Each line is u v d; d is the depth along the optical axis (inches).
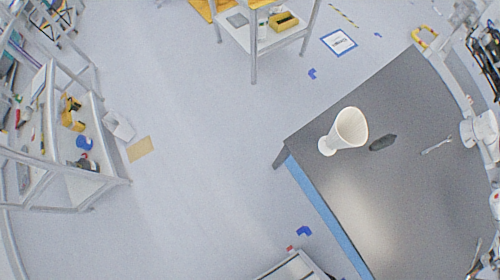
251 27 43.06
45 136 28.92
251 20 40.28
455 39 49.40
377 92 34.42
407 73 36.02
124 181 53.03
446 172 28.68
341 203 28.66
